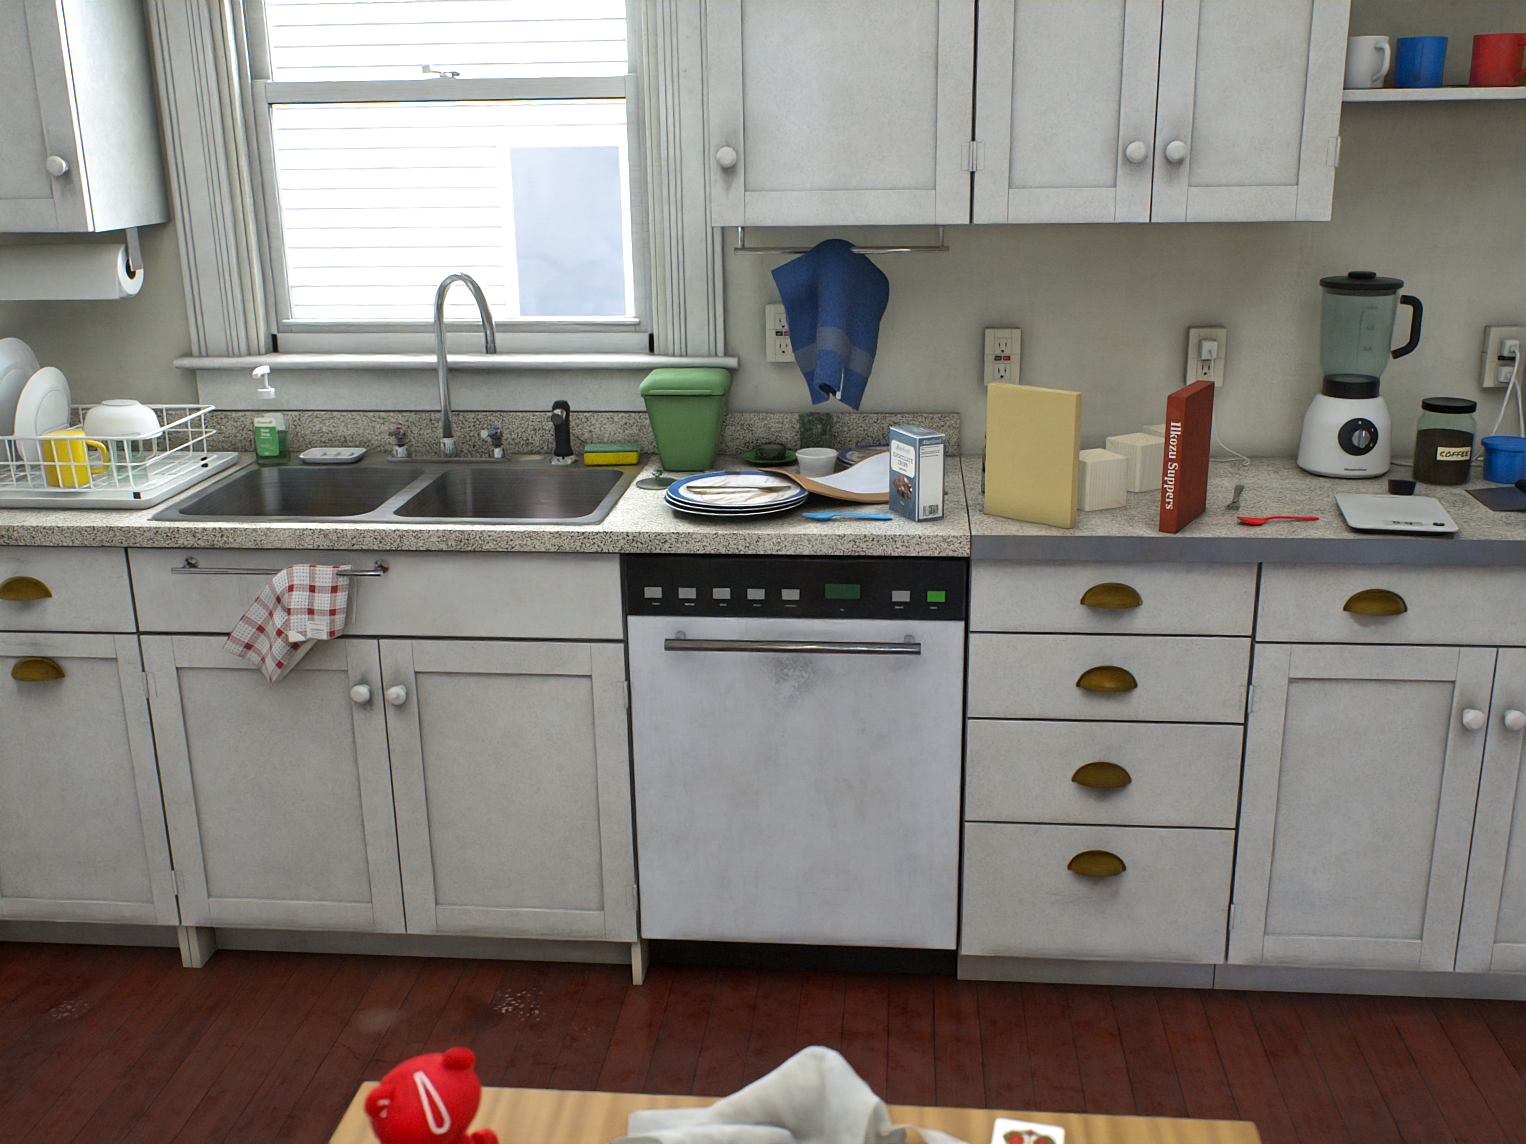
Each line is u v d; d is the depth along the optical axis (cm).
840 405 307.7
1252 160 256.9
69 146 274.1
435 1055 115.7
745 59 259.7
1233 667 254.3
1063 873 268.5
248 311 313.2
